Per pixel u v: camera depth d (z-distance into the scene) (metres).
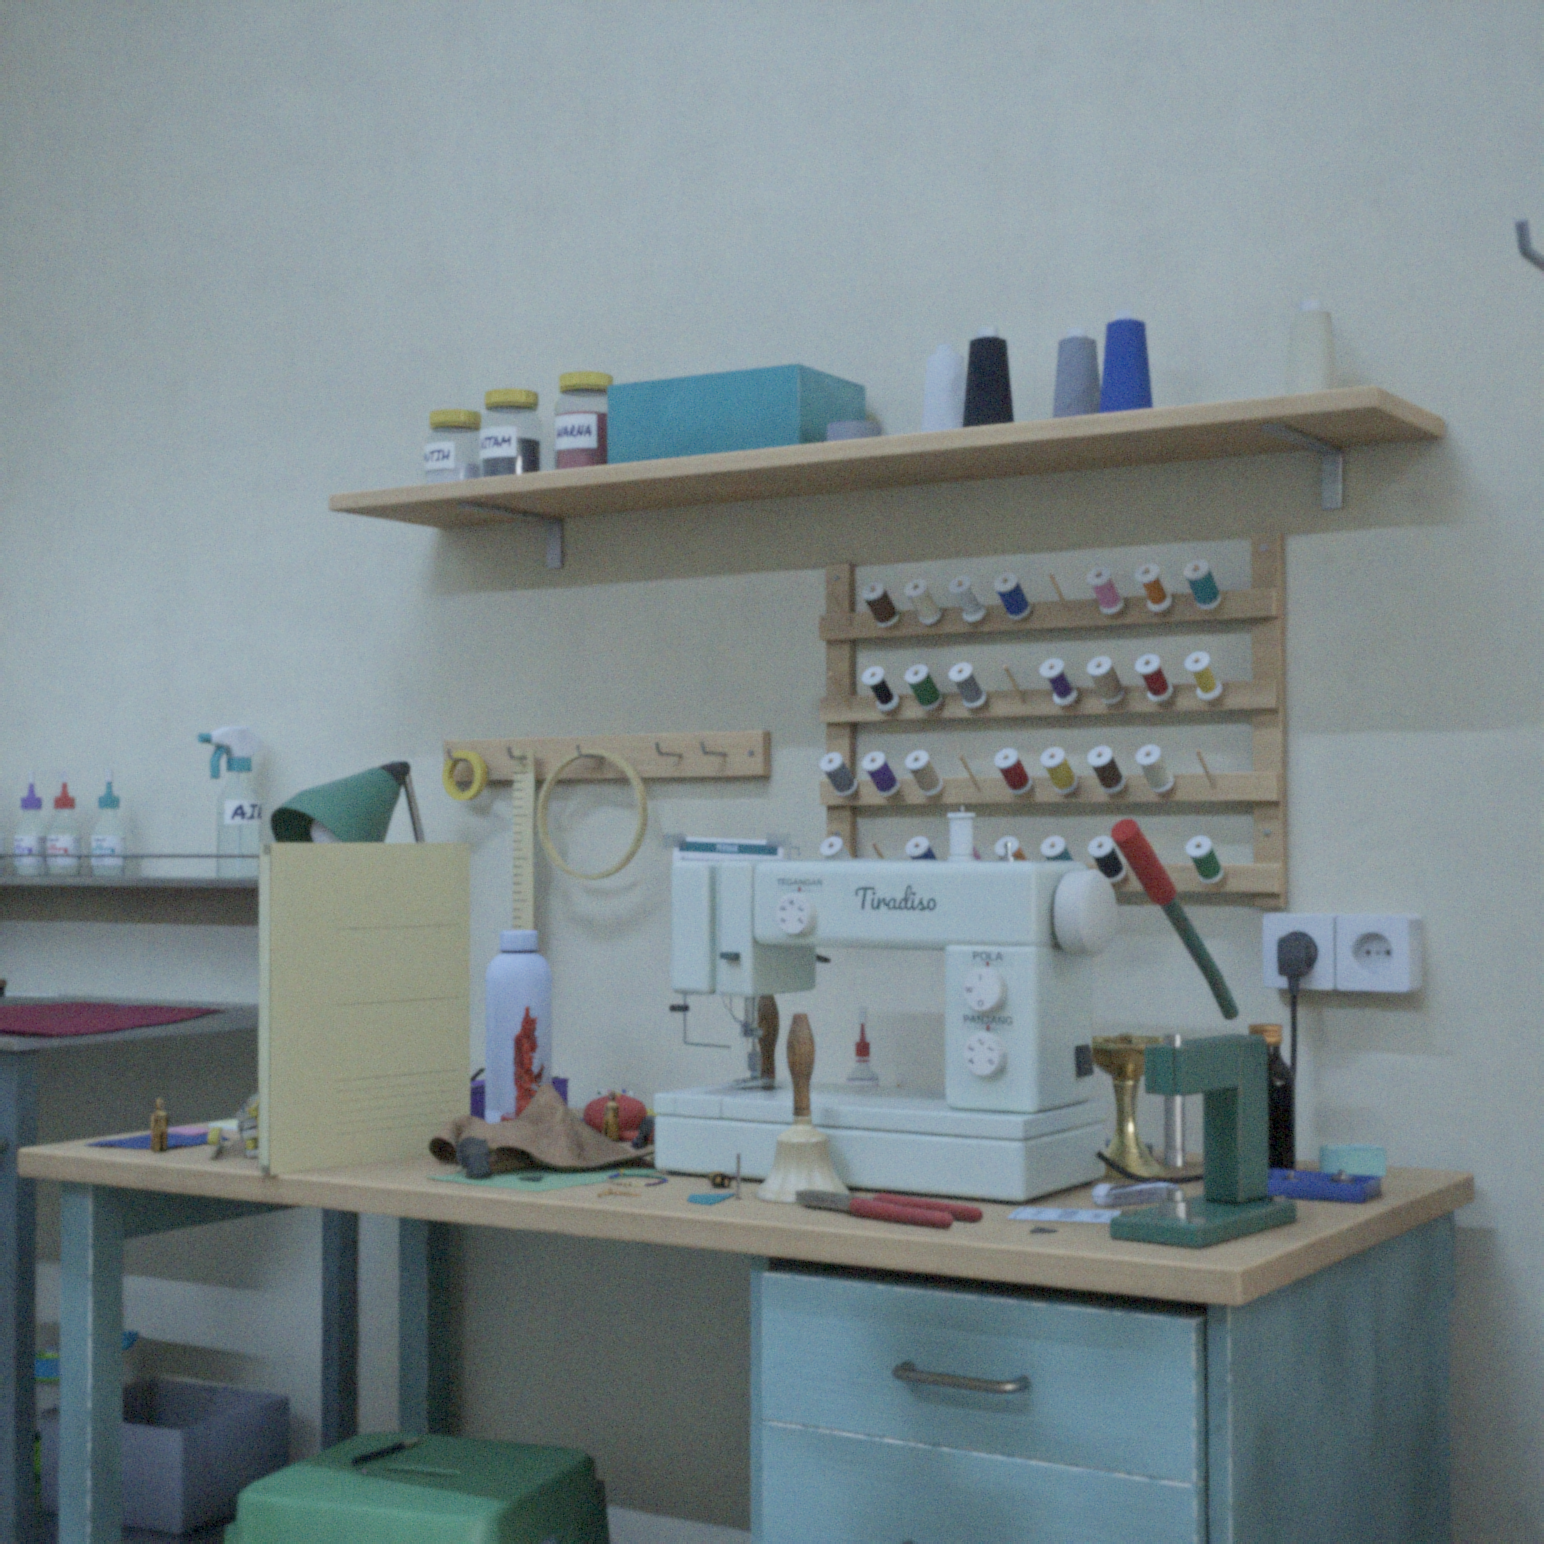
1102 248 2.505
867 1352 1.928
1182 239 2.457
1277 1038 2.200
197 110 3.211
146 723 3.236
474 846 2.931
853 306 2.663
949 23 2.607
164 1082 3.202
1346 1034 2.347
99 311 3.303
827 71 2.688
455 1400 2.926
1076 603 2.478
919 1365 1.903
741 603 2.733
